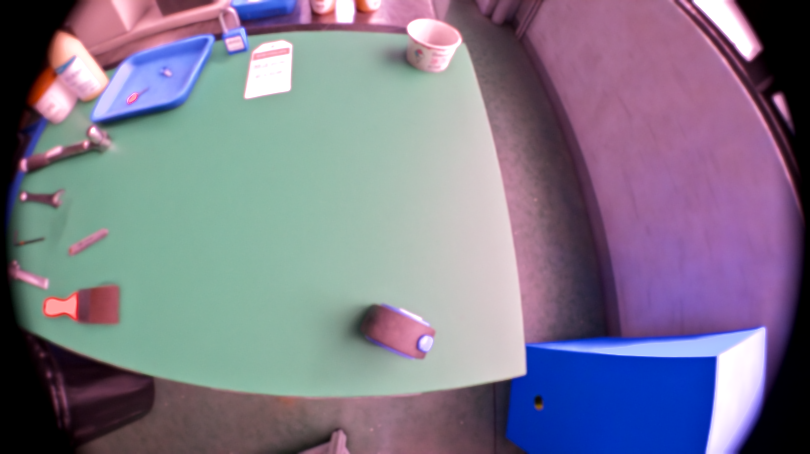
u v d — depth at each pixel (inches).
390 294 11.72
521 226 51.13
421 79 16.15
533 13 63.99
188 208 11.27
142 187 11.04
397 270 12.11
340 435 32.25
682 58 25.36
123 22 13.06
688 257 29.73
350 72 15.48
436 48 14.44
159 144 11.98
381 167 13.59
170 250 10.47
